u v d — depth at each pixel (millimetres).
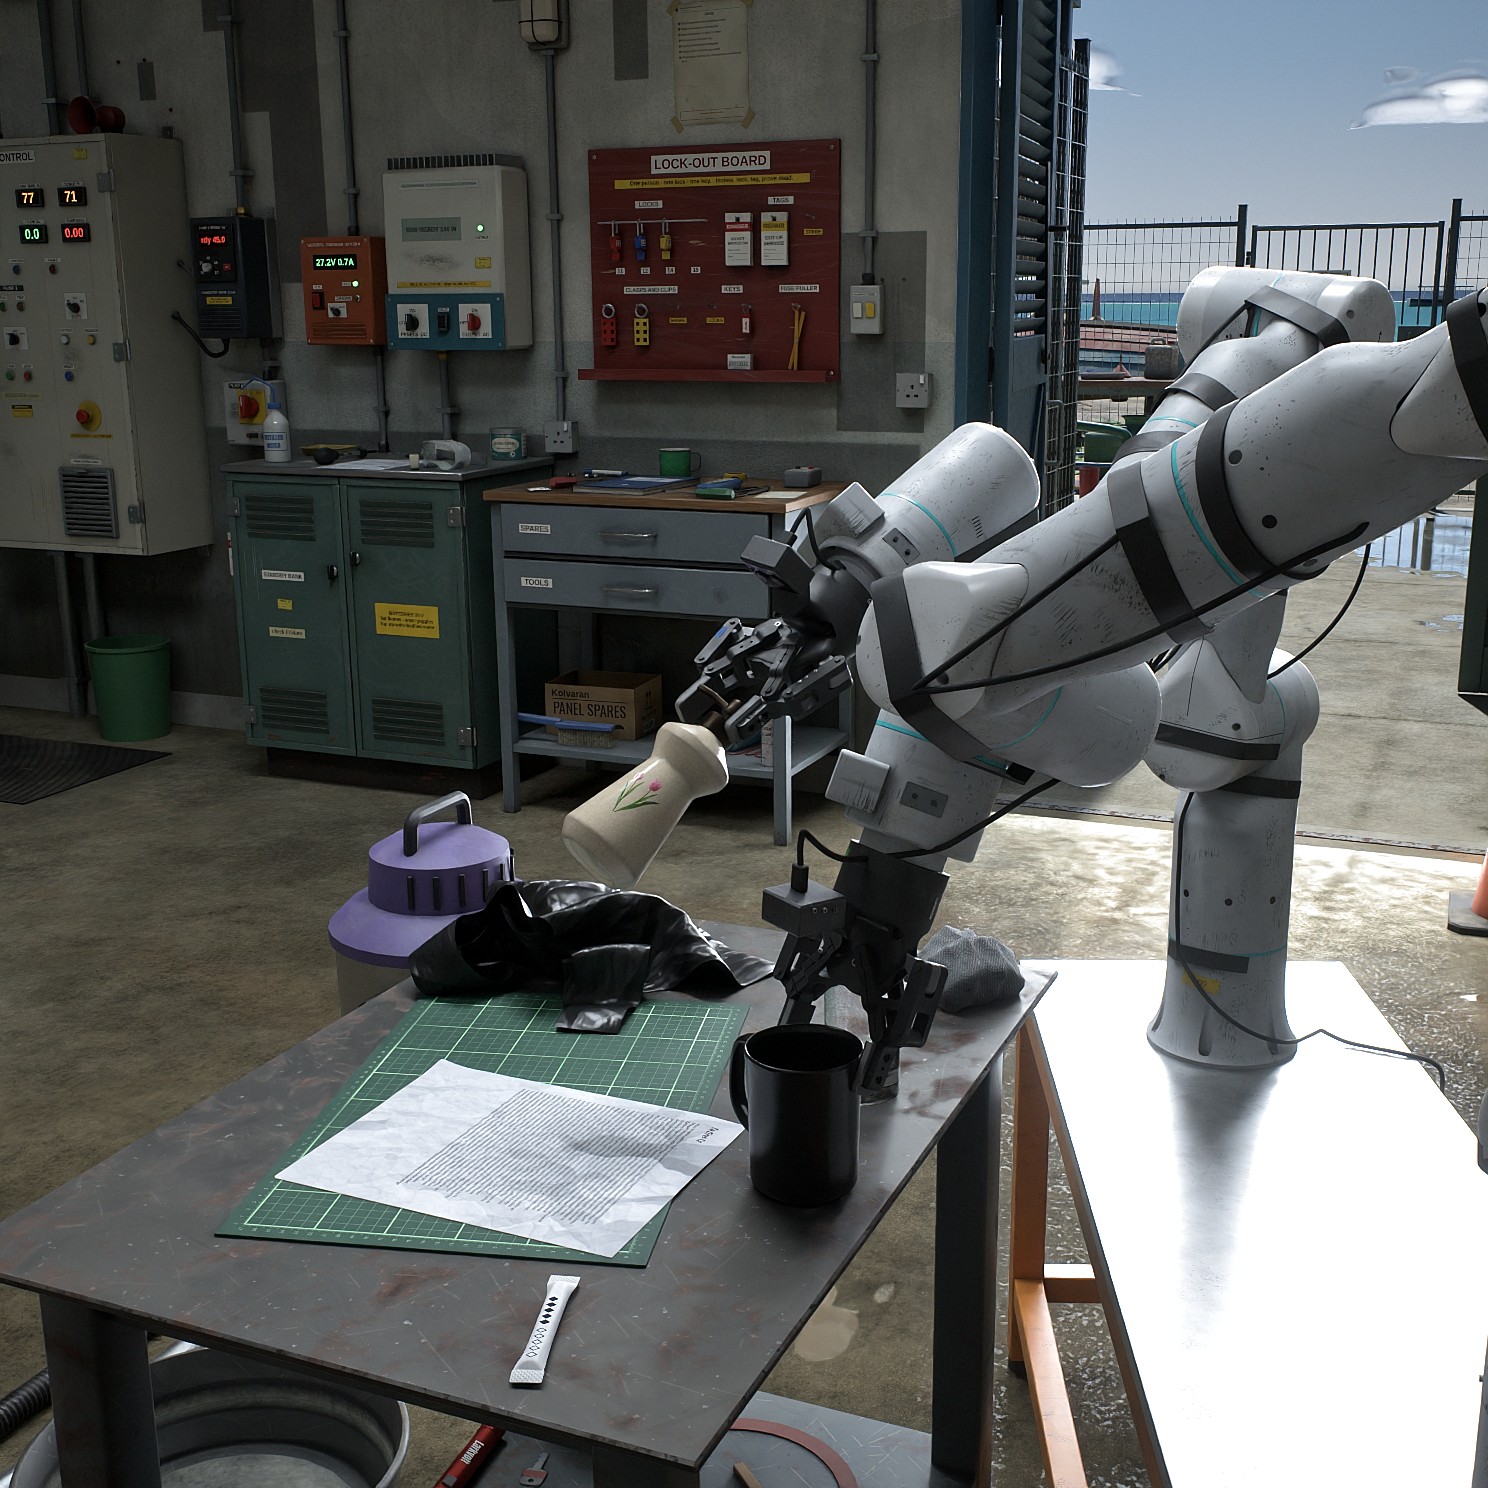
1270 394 967
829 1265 1176
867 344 4617
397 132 5023
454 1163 1313
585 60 4749
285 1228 1225
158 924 3962
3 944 3847
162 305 5303
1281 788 1835
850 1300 2457
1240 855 1832
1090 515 1031
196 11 5196
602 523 4462
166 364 5340
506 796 4785
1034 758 1160
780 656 1416
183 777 5182
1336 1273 1482
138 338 5225
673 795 1360
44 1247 1207
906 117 4444
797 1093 1225
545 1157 1321
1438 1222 1562
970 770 1230
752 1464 1767
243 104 5204
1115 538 1000
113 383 5228
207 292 5199
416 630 4804
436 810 2679
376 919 2634
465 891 2628
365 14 4979
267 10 5101
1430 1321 1412
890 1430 1818
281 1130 1374
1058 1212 2687
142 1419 1263
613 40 4705
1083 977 2127
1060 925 3905
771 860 4372
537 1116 1388
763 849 4460
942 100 4399
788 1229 1222
